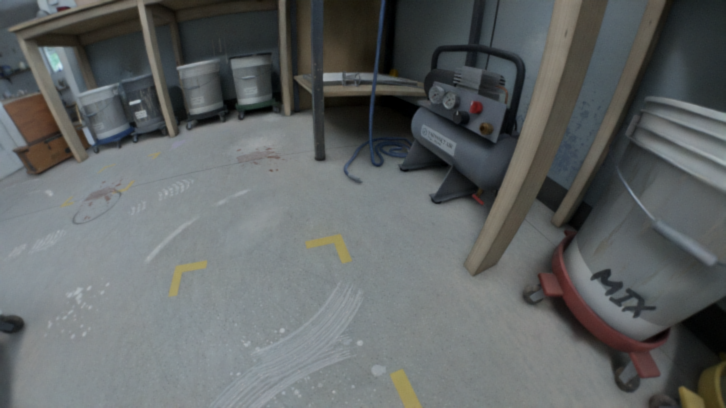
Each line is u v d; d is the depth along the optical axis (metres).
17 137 0.877
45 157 0.823
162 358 0.263
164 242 0.482
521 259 0.491
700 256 0.114
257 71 1.267
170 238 0.496
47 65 2.111
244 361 0.294
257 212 0.609
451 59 0.992
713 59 0.160
